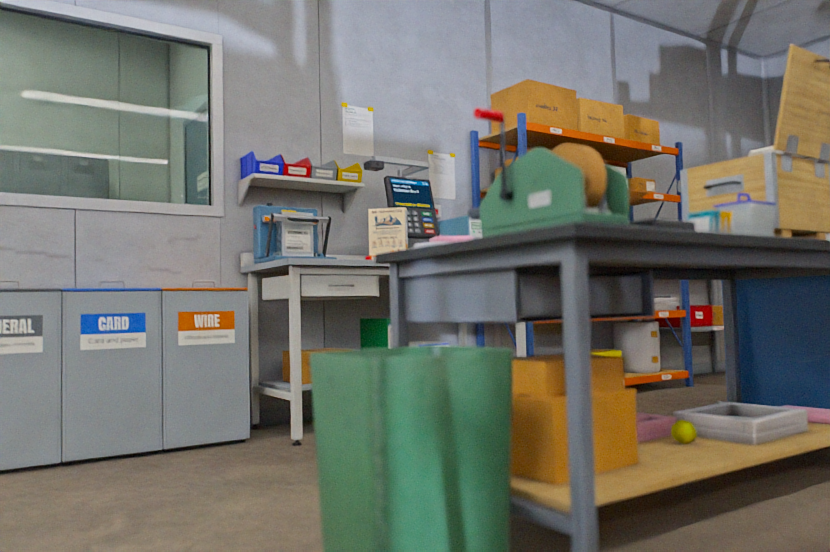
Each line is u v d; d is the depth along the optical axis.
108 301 2.905
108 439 2.874
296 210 3.611
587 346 1.415
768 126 6.598
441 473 1.328
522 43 4.901
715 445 2.035
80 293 2.847
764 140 6.597
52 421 2.764
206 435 3.099
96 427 2.852
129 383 2.932
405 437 1.284
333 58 4.046
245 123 3.724
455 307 1.799
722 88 6.255
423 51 4.413
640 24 5.652
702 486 2.249
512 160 4.323
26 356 2.727
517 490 1.607
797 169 2.040
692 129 5.967
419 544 1.297
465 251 1.676
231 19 3.713
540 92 4.343
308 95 3.943
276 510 2.094
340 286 3.290
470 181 4.566
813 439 2.088
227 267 3.624
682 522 1.885
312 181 3.655
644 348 4.827
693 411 2.257
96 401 2.857
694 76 6.027
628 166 5.380
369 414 1.267
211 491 2.338
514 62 4.847
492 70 4.729
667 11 5.553
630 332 4.856
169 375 3.025
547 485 1.627
